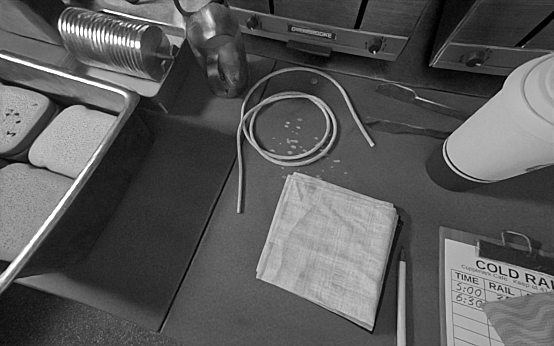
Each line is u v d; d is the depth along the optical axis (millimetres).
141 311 339
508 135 247
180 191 395
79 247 348
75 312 1171
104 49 397
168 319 333
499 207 356
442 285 323
